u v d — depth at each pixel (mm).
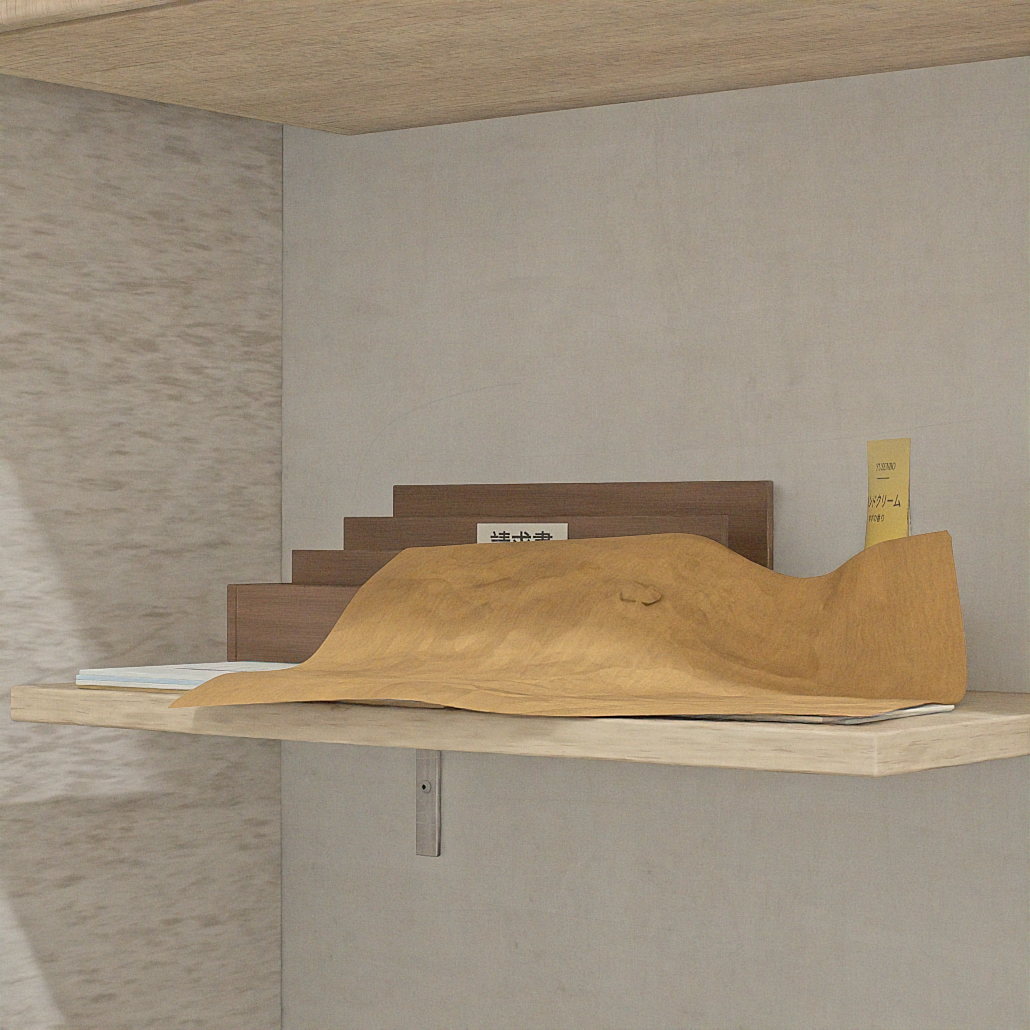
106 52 1291
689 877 1415
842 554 1359
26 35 1246
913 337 1335
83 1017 1464
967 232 1316
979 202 1312
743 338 1396
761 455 1389
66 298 1456
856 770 1038
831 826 1362
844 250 1359
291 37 1252
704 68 1335
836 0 1162
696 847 1412
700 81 1374
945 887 1321
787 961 1377
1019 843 1297
